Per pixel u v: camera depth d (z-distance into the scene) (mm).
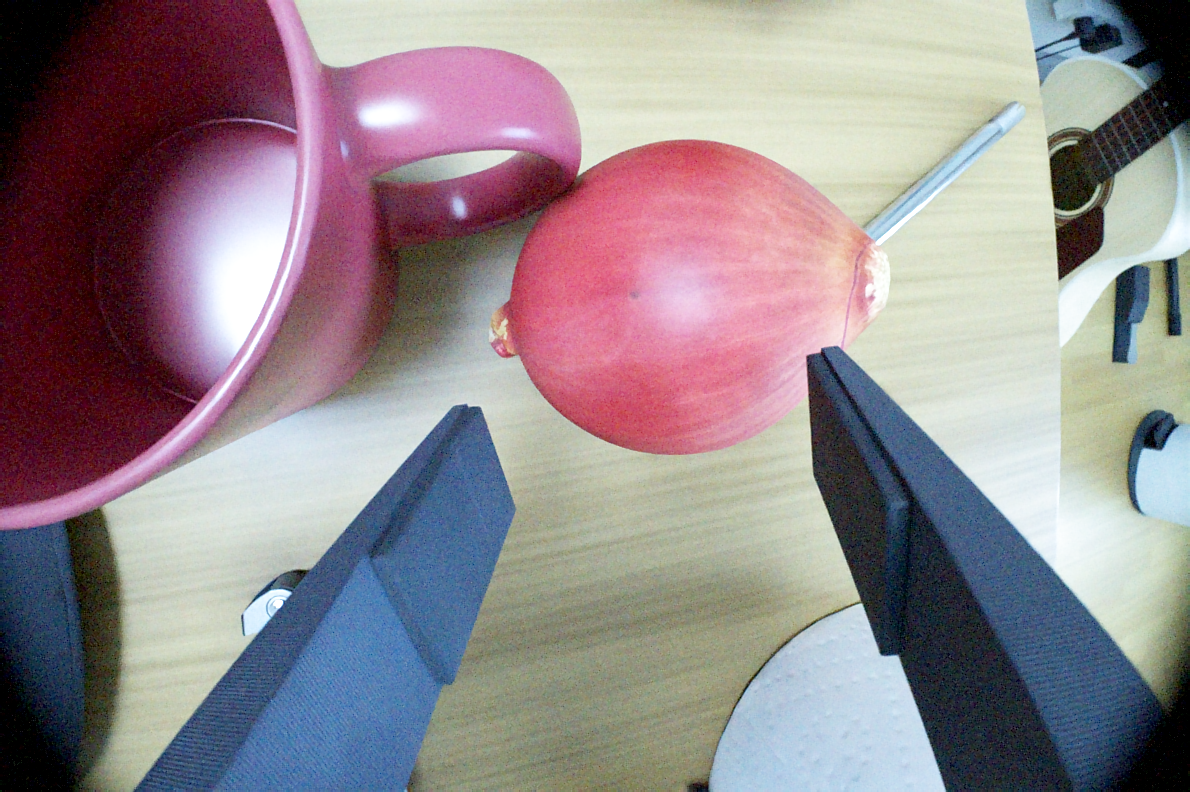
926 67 187
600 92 160
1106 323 1231
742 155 108
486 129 75
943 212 194
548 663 173
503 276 159
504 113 76
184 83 112
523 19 153
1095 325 1220
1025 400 212
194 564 145
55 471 70
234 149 135
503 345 150
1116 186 581
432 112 71
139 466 56
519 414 164
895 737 140
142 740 145
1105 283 684
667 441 114
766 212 100
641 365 103
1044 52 992
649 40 162
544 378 121
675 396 104
